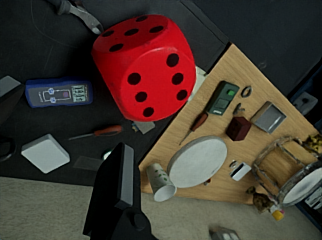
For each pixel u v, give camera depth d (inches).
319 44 85.65
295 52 82.55
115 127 22.53
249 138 36.30
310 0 70.70
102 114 21.87
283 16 69.96
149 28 14.69
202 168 34.03
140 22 15.94
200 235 34.27
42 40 16.06
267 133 37.80
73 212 23.89
